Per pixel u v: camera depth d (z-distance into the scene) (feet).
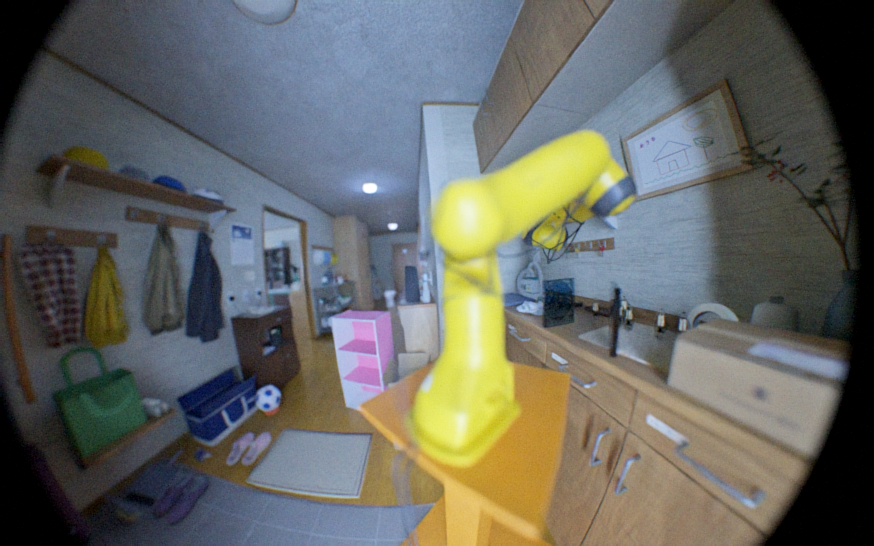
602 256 2.136
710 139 0.781
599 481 0.960
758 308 0.527
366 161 6.647
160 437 1.977
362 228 15.048
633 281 1.760
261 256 6.151
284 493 2.023
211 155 3.857
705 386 0.489
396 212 14.310
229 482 1.938
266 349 5.073
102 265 1.542
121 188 1.765
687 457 0.432
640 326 1.450
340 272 13.189
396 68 3.011
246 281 5.352
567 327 1.867
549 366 1.869
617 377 0.988
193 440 2.505
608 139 1.815
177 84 1.946
